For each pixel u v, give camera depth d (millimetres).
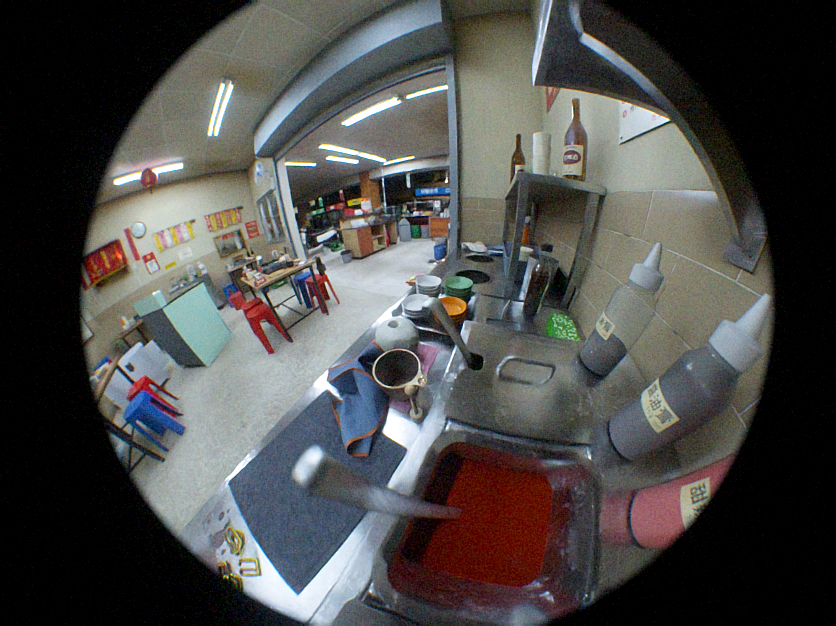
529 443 113
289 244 2558
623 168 175
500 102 685
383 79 757
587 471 70
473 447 122
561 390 148
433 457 111
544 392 151
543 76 69
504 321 425
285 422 193
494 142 879
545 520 67
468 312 473
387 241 5086
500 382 172
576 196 387
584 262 396
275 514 69
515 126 755
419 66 635
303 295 1989
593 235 343
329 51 436
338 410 225
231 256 2378
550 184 320
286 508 81
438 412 155
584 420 110
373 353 290
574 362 177
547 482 103
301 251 2644
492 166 985
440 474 133
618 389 129
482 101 723
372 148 3286
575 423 111
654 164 94
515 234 430
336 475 52
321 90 728
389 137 2784
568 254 517
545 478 107
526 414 134
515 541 57
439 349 356
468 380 179
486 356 209
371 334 406
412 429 211
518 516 79
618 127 140
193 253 1547
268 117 933
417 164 4645
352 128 2112
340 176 5444
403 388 213
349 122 1883
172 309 627
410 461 111
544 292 384
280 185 1884
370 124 2099
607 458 73
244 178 2096
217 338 1196
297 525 68
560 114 395
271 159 1682
